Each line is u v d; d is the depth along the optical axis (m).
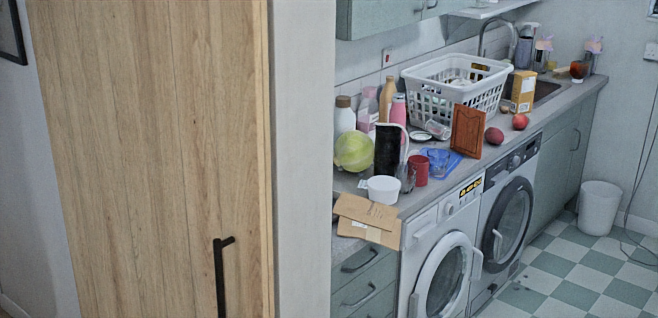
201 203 1.642
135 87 1.672
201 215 1.659
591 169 3.980
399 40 3.059
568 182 3.831
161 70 1.573
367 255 2.212
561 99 3.340
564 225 3.973
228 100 1.442
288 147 1.509
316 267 1.743
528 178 3.195
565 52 3.858
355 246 2.055
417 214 2.363
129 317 2.129
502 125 2.992
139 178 1.804
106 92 1.775
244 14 1.322
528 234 3.519
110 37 1.675
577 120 3.627
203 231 1.676
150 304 2.001
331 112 1.600
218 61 1.423
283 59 1.411
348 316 2.231
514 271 3.440
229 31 1.368
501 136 2.754
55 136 2.065
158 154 1.701
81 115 1.909
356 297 2.235
